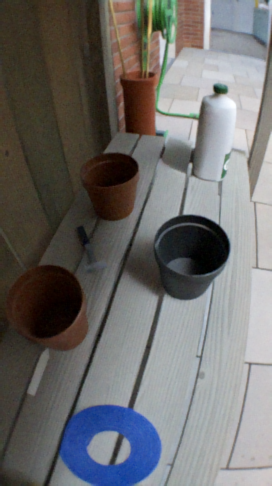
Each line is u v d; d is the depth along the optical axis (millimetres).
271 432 434
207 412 351
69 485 261
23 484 249
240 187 696
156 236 454
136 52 1145
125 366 417
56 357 428
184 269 536
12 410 353
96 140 925
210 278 410
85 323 426
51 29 478
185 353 427
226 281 515
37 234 666
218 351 423
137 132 970
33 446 309
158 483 267
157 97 1461
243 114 1445
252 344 606
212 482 257
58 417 352
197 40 2785
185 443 317
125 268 548
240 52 2947
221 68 2184
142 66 770
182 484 262
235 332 444
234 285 508
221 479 369
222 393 371
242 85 1842
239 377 386
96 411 360
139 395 381
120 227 620
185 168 755
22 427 332
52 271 435
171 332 455
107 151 827
